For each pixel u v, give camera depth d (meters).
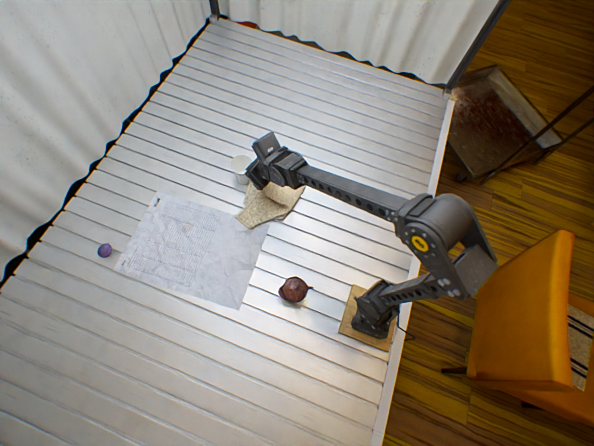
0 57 0.712
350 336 0.888
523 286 1.191
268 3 1.312
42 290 0.903
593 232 2.104
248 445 0.783
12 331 0.854
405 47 1.256
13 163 0.826
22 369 0.819
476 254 0.440
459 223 0.408
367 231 1.044
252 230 1.019
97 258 0.950
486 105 2.372
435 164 1.179
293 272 0.971
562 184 2.251
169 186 1.066
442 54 1.225
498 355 1.227
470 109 2.345
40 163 0.908
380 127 1.232
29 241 1.165
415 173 1.152
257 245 0.999
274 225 1.032
